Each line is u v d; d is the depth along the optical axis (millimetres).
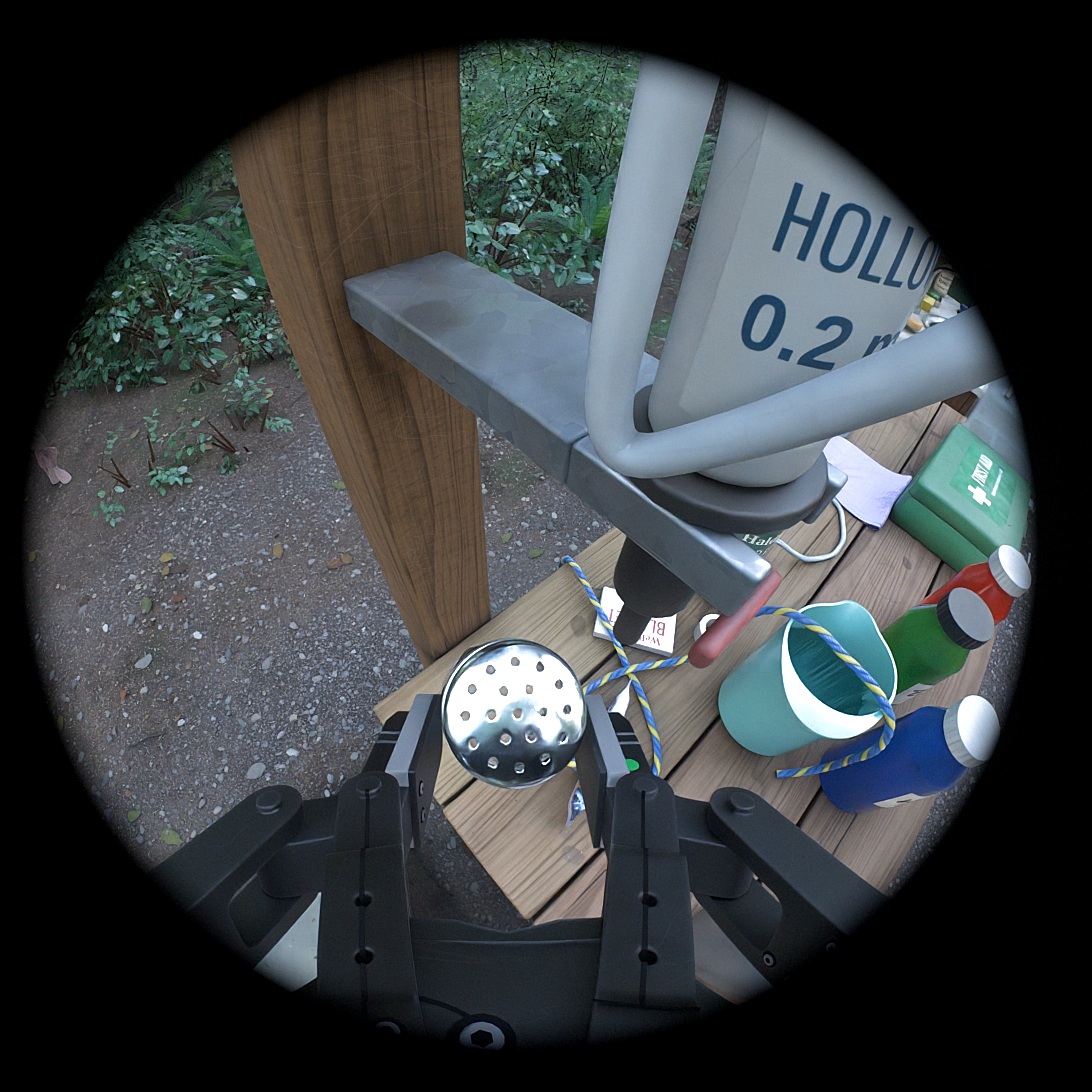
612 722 120
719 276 79
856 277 64
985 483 645
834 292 67
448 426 304
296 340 254
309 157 150
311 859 77
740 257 73
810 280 67
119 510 1578
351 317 209
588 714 117
